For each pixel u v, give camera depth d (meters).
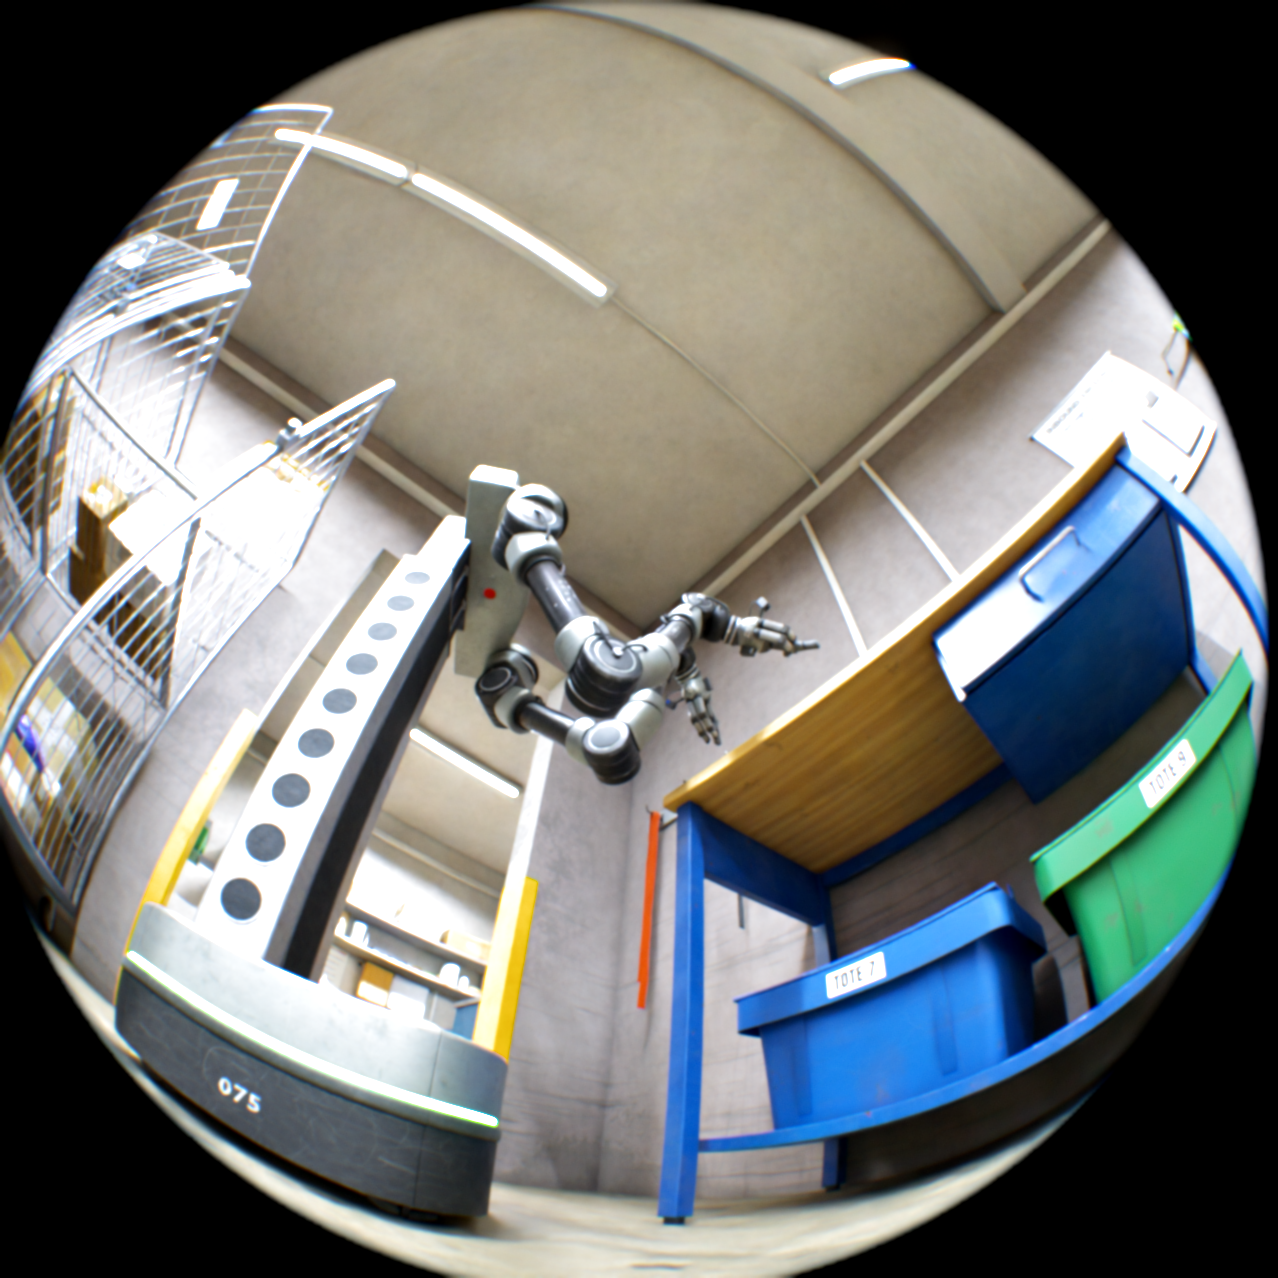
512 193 1.938
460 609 1.341
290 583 1.825
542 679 2.659
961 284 1.956
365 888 3.907
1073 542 0.664
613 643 0.913
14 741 0.440
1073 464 1.247
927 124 1.328
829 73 1.231
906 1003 0.607
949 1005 0.550
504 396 2.590
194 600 1.475
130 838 0.931
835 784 1.107
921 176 1.526
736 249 2.068
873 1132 0.726
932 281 1.989
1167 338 0.801
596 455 2.757
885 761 1.060
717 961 1.466
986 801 1.082
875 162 1.545
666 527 2.969
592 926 1.833
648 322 2.331
